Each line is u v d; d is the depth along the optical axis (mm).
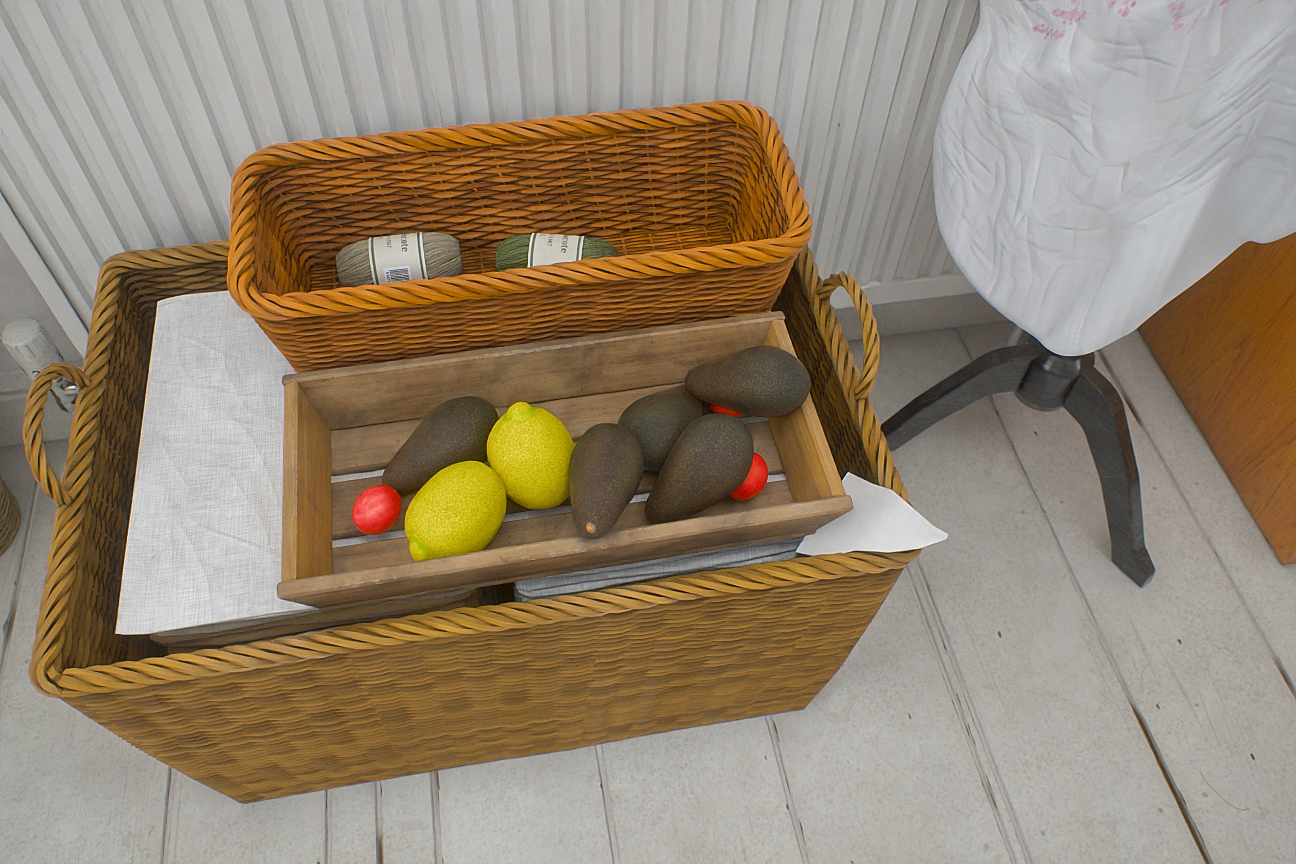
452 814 1144
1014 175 956
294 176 989
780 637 984
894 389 1514
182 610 845
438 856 1121
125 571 865
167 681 800
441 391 935
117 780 1157
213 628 868
